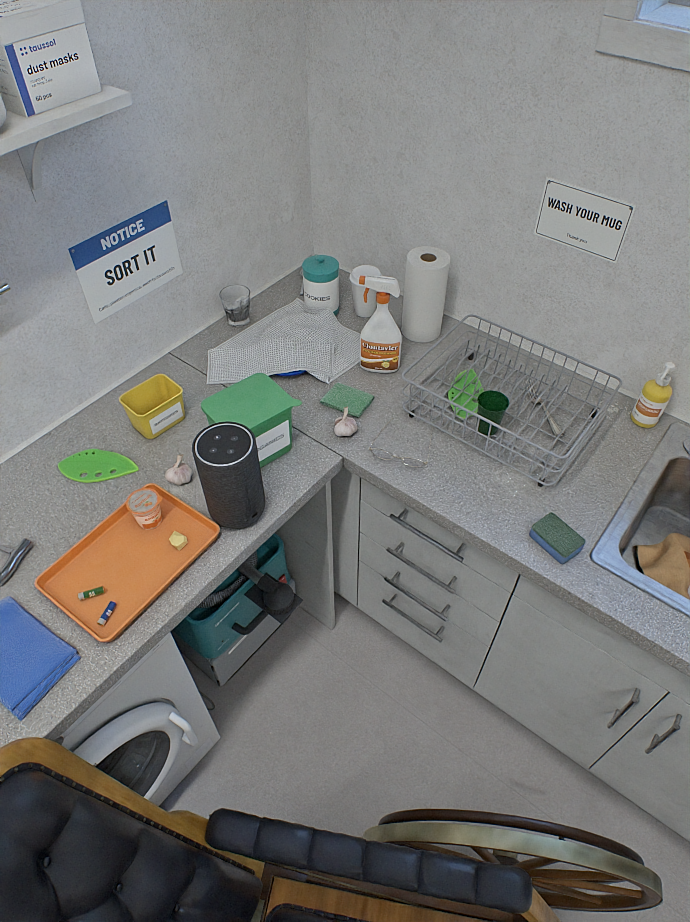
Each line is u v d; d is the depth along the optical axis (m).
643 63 1.142
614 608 1.194
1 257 1.234
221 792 1.810
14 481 1.416
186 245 1.600
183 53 1.330
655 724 1.368
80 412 1.563
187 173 1.494
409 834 1.249
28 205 1.227
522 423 1.524
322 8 1.490
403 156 1.602
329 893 1.308
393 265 1.850
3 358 1.344
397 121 1.551
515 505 1.360
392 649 2.101
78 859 0.874
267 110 1.593
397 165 1.630
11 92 0.965
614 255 1.402
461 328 1.774
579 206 1.386
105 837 0.915
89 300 1.446
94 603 1.208
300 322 1.754
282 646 2.111
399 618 1.886
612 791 1.799
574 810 1.767
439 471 1.425
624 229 1.352
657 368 1.502
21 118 0.981
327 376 1.625
